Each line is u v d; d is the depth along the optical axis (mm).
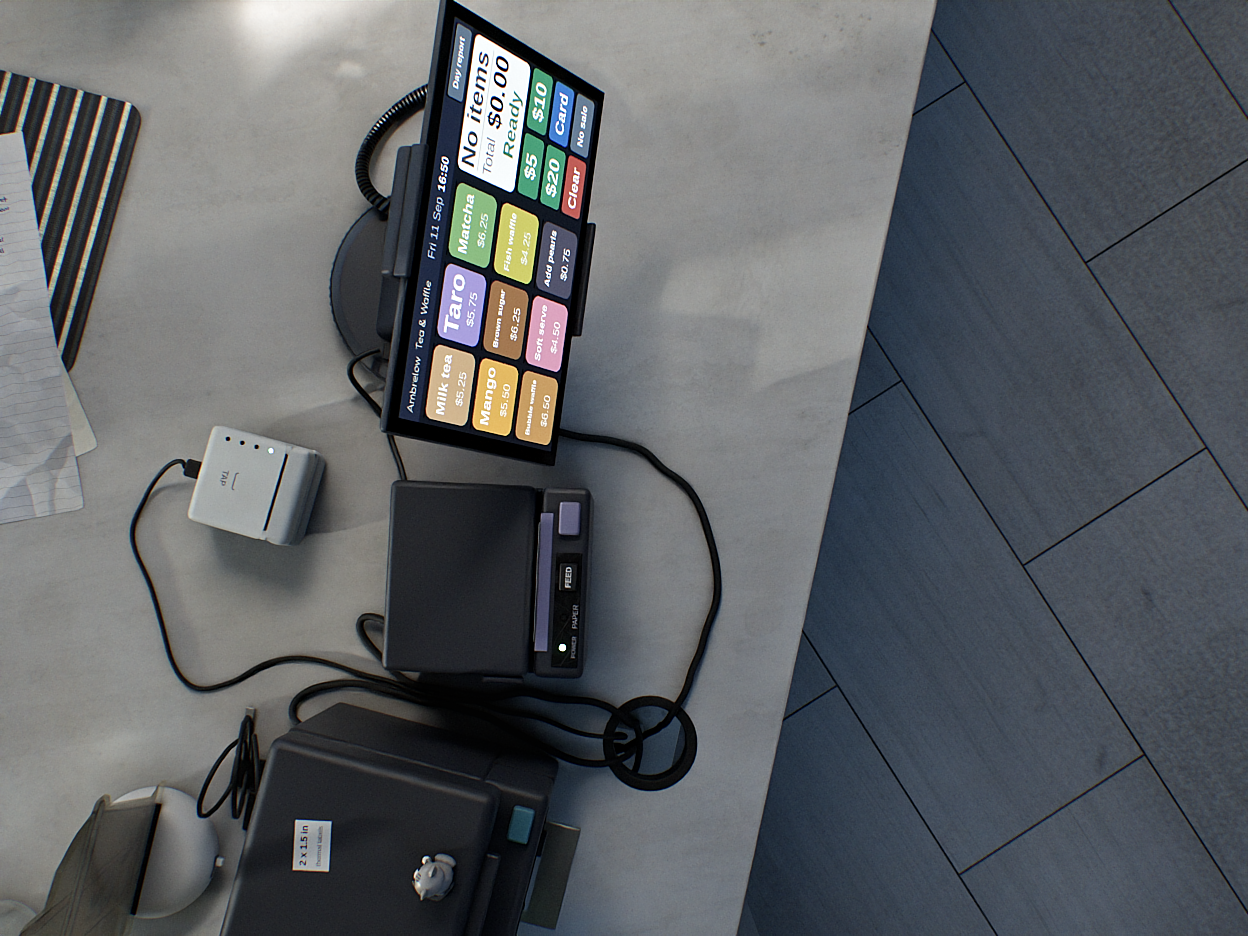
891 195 1072
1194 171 1941
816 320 1067
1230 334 1930
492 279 859
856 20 1079
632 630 1056
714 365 1066
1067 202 1940
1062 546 1916
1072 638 1909
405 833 845
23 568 1060
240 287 1070
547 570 927
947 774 1901
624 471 1062
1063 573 1914
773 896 1893
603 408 1064
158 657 1056
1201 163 1942
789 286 1068
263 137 1076
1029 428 1924
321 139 1076
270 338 1068
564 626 926
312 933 842
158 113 1077
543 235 898
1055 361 1929
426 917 842
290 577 1059
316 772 847
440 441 834
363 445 1063
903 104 1075
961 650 1909
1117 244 1937
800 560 1058
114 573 1059
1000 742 1903
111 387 1066
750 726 1052
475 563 928
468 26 824
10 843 1049
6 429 1064
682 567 1058
